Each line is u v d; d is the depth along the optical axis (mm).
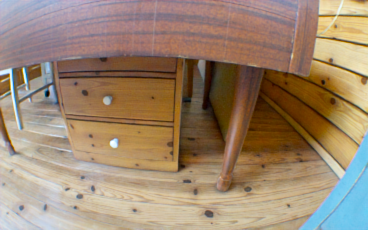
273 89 1306
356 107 520
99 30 215
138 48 236
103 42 225
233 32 234
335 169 590
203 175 578
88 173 496
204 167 617
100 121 479
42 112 825
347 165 530
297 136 895
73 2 184
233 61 255
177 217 412
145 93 446
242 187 536
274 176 589
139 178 527
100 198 418
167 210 430
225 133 793
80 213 349
